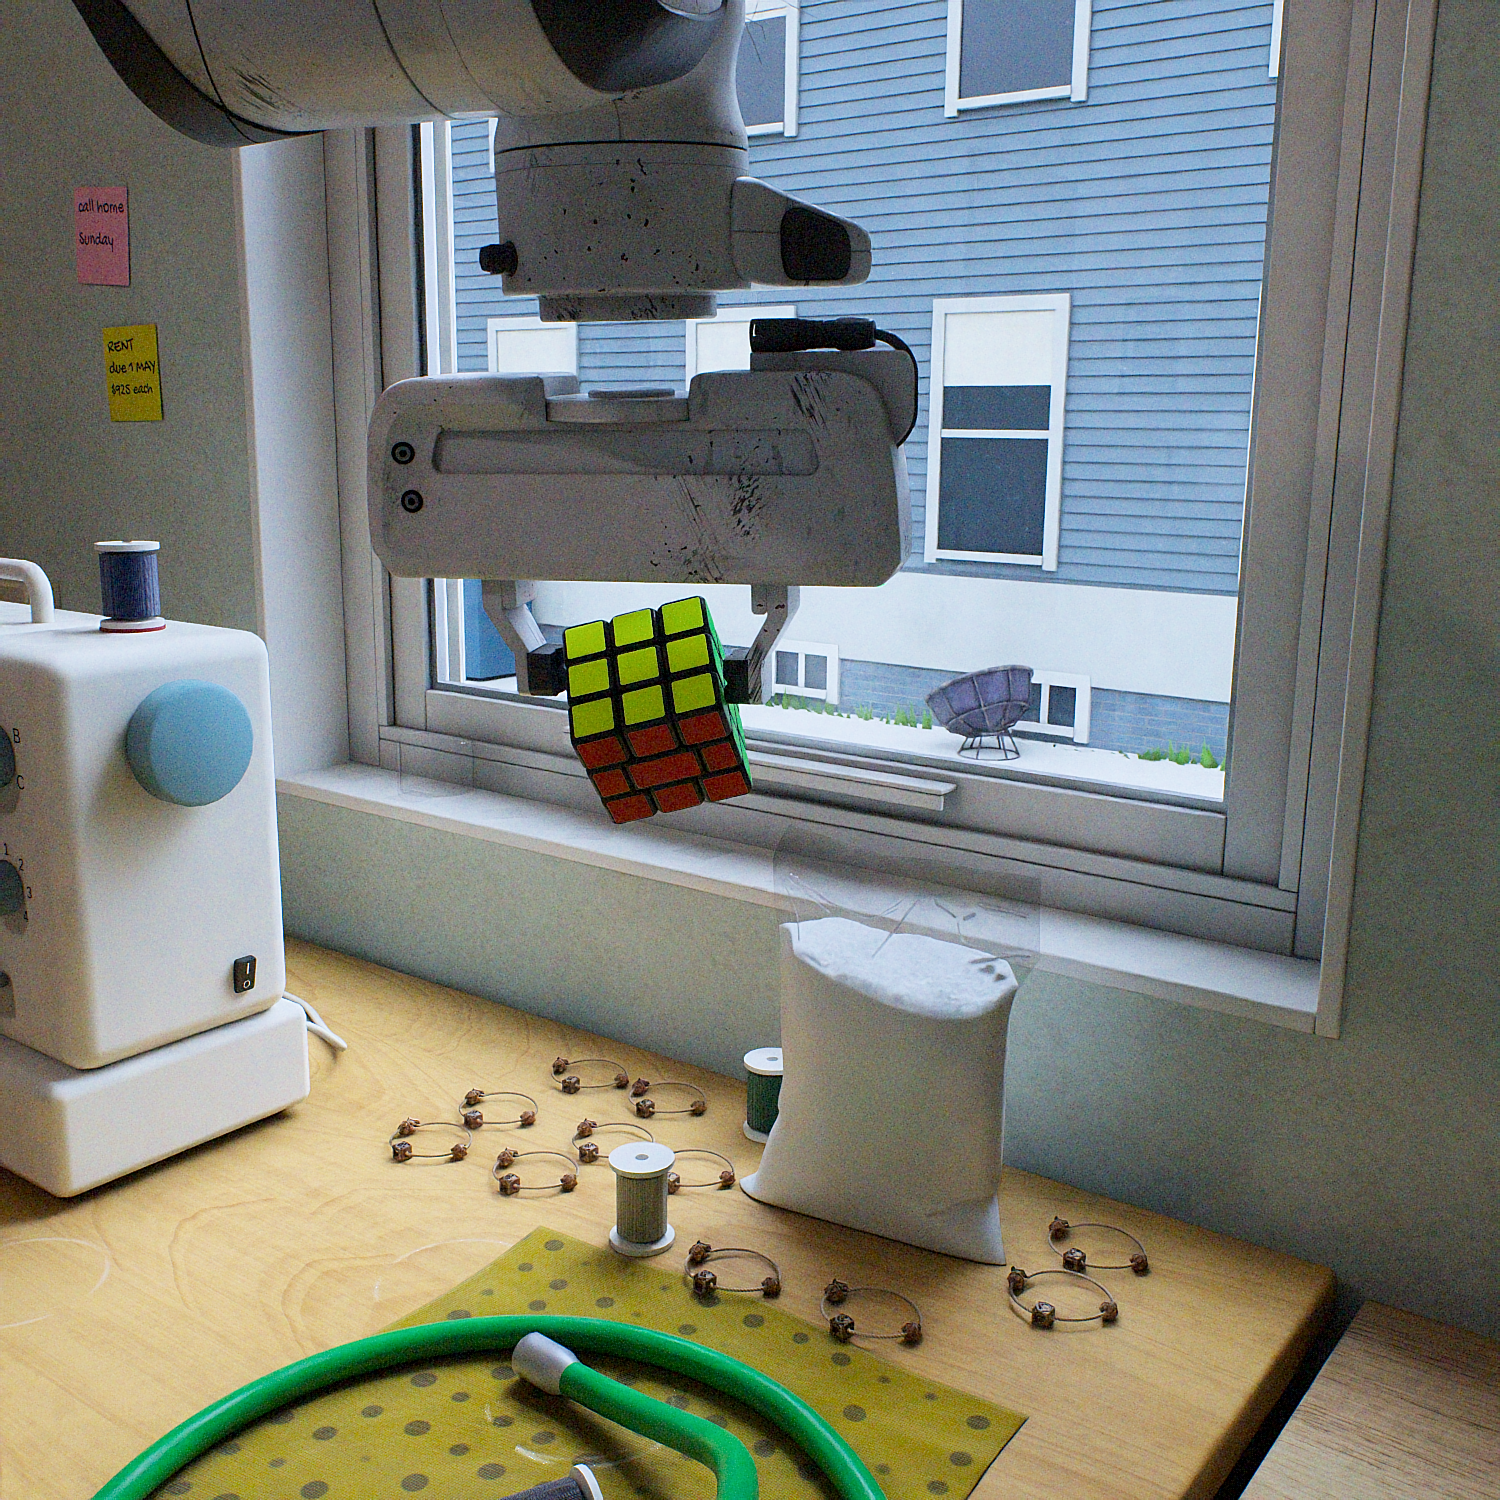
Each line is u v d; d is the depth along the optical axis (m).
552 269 0.509
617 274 0.504
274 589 1.219
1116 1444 0.626
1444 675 0.705
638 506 0.549
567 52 0.417
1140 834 0.900
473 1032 1.042
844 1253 0.769
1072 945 0.859
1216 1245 0.780
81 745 0.768
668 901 1.012
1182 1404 0.652
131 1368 0.669
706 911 0.994
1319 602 0.807
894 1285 0.740
